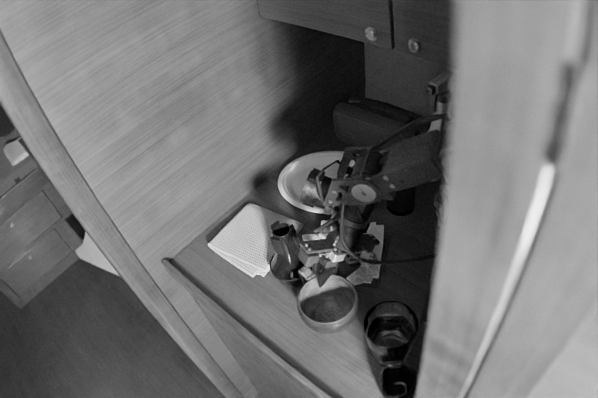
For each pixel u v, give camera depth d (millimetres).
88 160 761
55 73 644
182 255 1024
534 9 128
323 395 732
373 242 828
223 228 1039
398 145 665
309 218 1036
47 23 594
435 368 369
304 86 1101
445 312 297
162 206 938
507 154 178
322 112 1201
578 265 183
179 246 1026
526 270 212
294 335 844
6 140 2046
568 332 214
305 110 1145
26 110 622
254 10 882
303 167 1149
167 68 799
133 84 762
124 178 836
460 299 274
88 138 742
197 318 1190
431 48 658
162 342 1888
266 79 997
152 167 875
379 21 693
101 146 769
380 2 665
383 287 882
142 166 856
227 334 1124
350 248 776
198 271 985
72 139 719
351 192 683
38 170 1914
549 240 188
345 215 749
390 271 904
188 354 1213
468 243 234
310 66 1084
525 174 177
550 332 226
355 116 1084
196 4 778
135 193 871
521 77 150
